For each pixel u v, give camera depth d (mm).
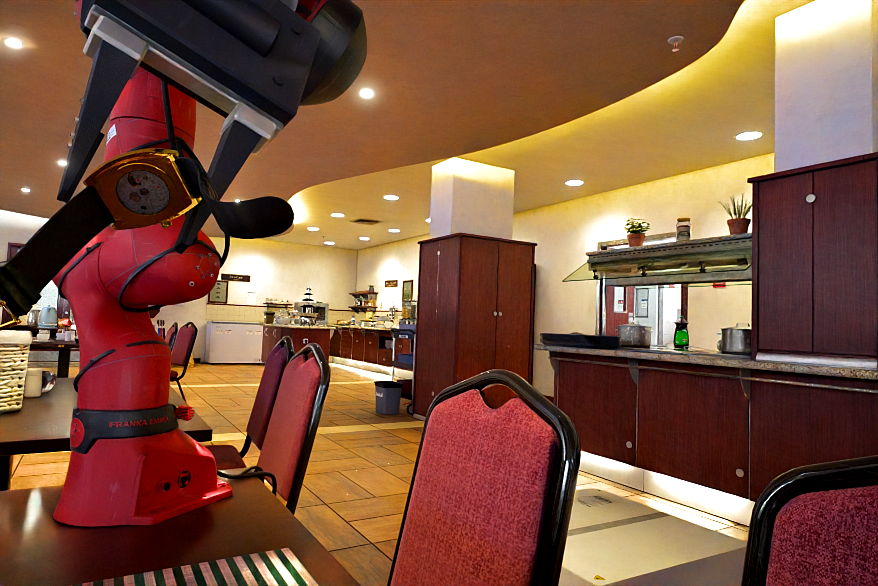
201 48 265
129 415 721
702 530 1433
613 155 5597
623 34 2935
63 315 10713
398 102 3963
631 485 3643
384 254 12519
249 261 12471
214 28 274
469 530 898
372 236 11566
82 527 689
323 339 9260
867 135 2660
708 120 4584
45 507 754
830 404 2622
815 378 2684
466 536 900
